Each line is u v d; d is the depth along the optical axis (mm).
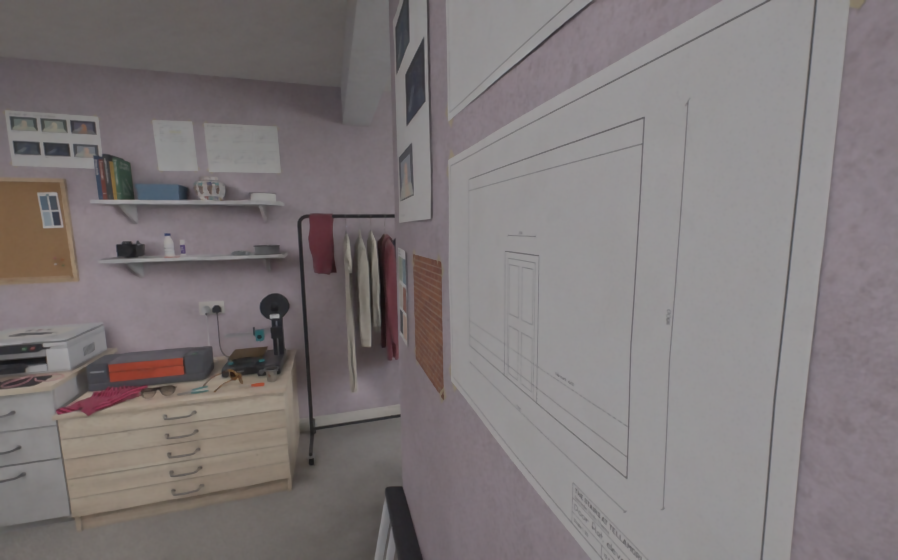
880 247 113
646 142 193
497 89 358
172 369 2181
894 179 110
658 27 184
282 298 2403
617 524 227
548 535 307
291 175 2650
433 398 661
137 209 2418
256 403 2098
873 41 112
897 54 108
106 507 1949
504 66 337
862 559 121
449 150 507
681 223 176
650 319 194
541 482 310
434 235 602
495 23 351
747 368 149
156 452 1985
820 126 125
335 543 1863
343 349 2900
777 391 140
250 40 1982
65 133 2269
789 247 135
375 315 2435
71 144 2283
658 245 188
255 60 2223
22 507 1919
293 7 1684
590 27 230
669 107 179
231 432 2079
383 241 2518
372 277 2392
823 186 125
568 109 252
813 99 126
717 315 160
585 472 254
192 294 2564
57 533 1938
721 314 159
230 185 2551
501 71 343
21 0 1615
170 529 1957
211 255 2470
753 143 145
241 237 2607
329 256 2508
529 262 312
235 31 1889
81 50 2079
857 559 122
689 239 172
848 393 122
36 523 1978
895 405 112
